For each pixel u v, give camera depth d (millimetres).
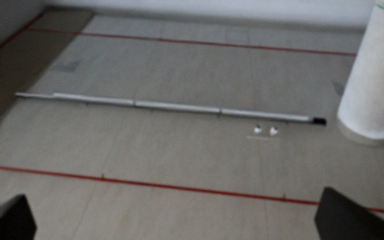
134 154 4498
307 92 5880
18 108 5259
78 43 7215
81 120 5059
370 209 3729
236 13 8143
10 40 7011
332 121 5218
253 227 3634
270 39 7672
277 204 3893
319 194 4031
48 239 3449
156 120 5112
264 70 6480
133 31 7819
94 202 3842
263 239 3519
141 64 6535
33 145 4584
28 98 5489
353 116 4712
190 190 3893
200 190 3882
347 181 4213
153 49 7083
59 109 5269
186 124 5053
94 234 3511
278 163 4437
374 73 4239
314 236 3566
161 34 7725
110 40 7384
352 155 4603
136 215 3716
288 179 4213
